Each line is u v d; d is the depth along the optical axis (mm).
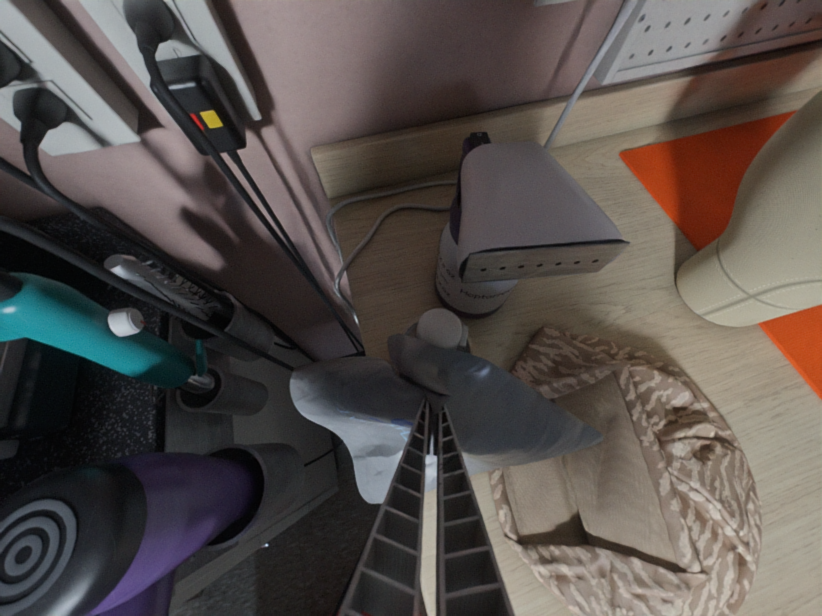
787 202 223
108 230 242
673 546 225
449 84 337
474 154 199
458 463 133
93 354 202
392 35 281
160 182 338
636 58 349
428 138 370
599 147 453
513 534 252
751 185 255
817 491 272
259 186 379
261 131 321
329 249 531
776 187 229
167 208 368
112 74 248
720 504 231
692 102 453
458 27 291
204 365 290
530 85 368
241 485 290
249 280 542
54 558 156
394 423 207
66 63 207
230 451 361
